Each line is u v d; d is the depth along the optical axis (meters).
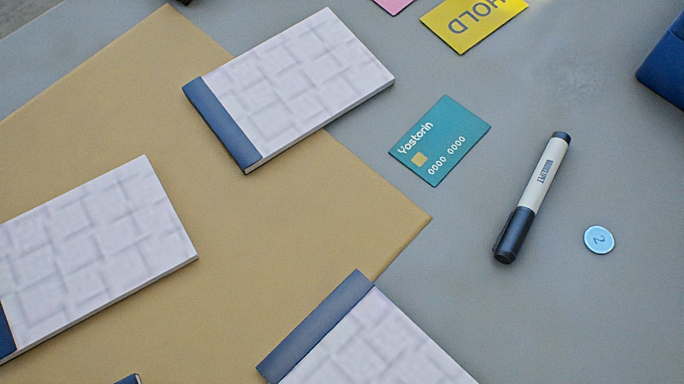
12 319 0.447
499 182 0.509
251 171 0.512
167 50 0.573
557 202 0.500
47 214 0.485
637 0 0.600
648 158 0.519
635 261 0.477
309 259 0.478
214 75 0.547
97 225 0.481
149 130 0.533
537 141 0.527
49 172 0.514
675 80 0.523
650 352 0.445
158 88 0.553
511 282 0.470
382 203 0.500
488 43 0.576
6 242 0.474
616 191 0.505
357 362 0.432
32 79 0.559
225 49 0.574
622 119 0.537
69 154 0.522
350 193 0.504
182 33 0.583
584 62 0.566
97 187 0.497
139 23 0.588
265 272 0.474
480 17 0.588
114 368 0.440
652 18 0.590
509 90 0.552
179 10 0.596
